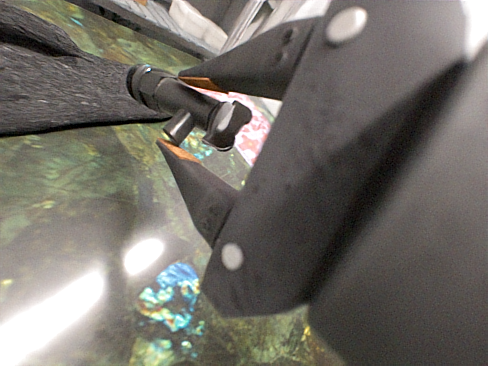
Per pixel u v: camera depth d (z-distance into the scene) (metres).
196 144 0.245
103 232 0.120
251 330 0.148
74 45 0.158
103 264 0.111
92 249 0.111
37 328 0.083
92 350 0.089
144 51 0.297
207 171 0.082
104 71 0.181
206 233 0.060
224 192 0.063
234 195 0.065
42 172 0.117
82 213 0.118
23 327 0.080
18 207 0.101
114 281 0.110
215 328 0.131
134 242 0.129
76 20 0.227
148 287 0.119
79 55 0.162
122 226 0.130
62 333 0.086
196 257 0.153
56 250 0.101
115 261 0.115
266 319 0.163
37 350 0.079
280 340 0.160
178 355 0.110
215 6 1.232
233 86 0.072
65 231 0.108
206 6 1.194
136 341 0.101
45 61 0.144
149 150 0.186
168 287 0.127
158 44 0.349
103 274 0.108
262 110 0.591
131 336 0.101
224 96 0.425
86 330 0.092
